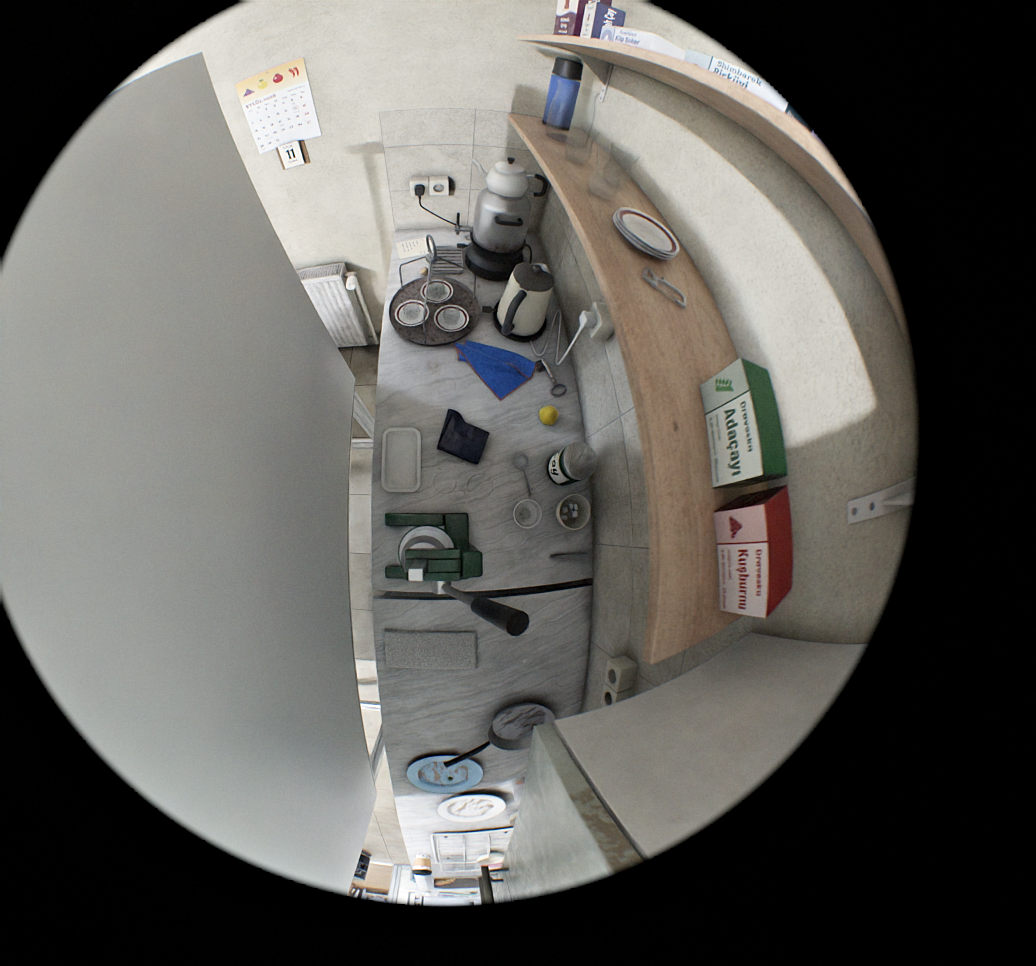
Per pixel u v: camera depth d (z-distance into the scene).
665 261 0.316
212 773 0.083
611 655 0.537
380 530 0.760
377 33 0.249
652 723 0.127
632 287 0.294
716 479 0.221
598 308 0.627
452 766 0.522
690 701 0.131
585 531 0.756
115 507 0.131
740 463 0.188
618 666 0.442
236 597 0.278
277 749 0.217
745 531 0.170
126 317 0.137
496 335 0.925
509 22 0.207
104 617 0.084
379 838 0.694
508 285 0.784
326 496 0.640
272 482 0.413
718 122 0.117
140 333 0.158
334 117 0.544
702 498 0.223
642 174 0.366
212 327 0.264
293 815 0.126
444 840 0.336
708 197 0.234
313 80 0.379
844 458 0.098
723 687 0.121
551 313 0.955
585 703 0.577
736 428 0.197
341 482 0.751
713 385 0.233
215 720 0.148
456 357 0.901
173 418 0.213
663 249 0.296
